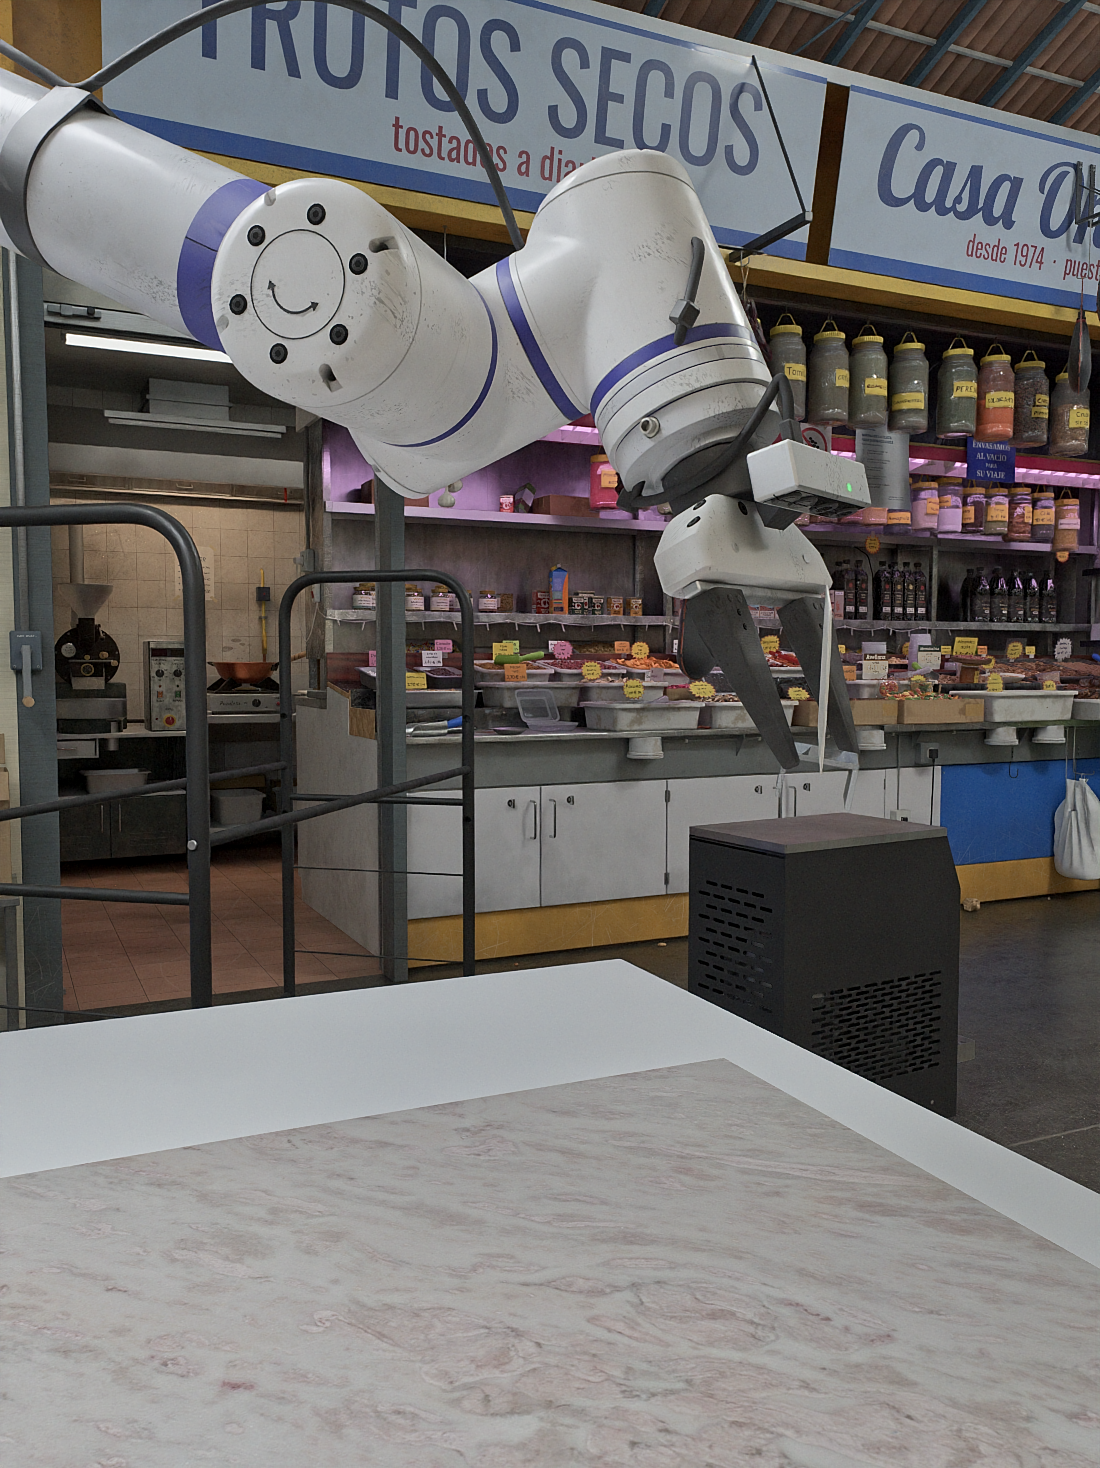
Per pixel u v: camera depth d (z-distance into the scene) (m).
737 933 2.477
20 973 3.341
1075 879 5.293
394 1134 0.849
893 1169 0.792
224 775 2.611
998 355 4.679
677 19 12.827
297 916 4.823
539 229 0.664
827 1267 0.664
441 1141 0.836
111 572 6.333
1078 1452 0.512
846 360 4.345
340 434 4.968
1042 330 4.789
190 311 0.589
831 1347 0.587
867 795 4.731
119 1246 0.689
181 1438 0.520
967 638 5.996
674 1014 1.142
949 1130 0.861
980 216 4.353
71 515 1.647
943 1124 0.872
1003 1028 3.353
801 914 2.374
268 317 0.533
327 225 0.522
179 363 5.688
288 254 0.528
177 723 5.945
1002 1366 0.573
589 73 3.615
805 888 2.376
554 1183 0.769
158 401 5.988
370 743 4.152
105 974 3.932
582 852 4.187
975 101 14.737
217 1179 0.776
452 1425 0.527
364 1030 1.093
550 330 0.647
